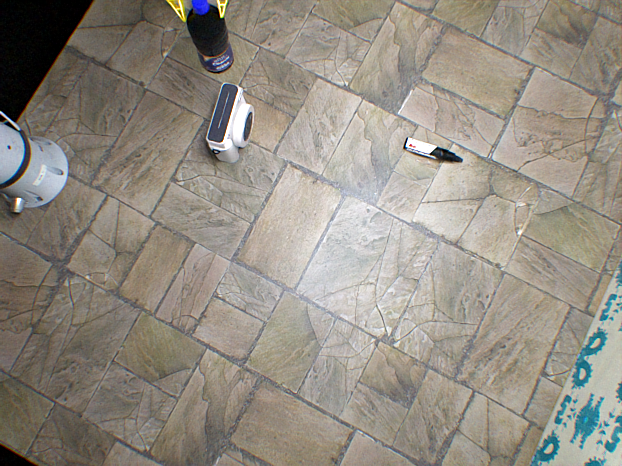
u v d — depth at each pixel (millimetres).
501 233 1058
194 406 1016
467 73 1111
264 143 1094
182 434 1008
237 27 1134
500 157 1082
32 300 1051
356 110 1102
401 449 998
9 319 1046
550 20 1126
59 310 1048
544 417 1003
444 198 1070
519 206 1066
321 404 1013
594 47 1115
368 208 1070
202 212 1074
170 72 1121
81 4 2137
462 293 1041
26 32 2122
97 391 1023
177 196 1079
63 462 1003
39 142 1062
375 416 1008
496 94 1102
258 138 1096
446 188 1073
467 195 1071
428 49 1120
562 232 1056
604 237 1053
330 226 1065
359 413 1009
